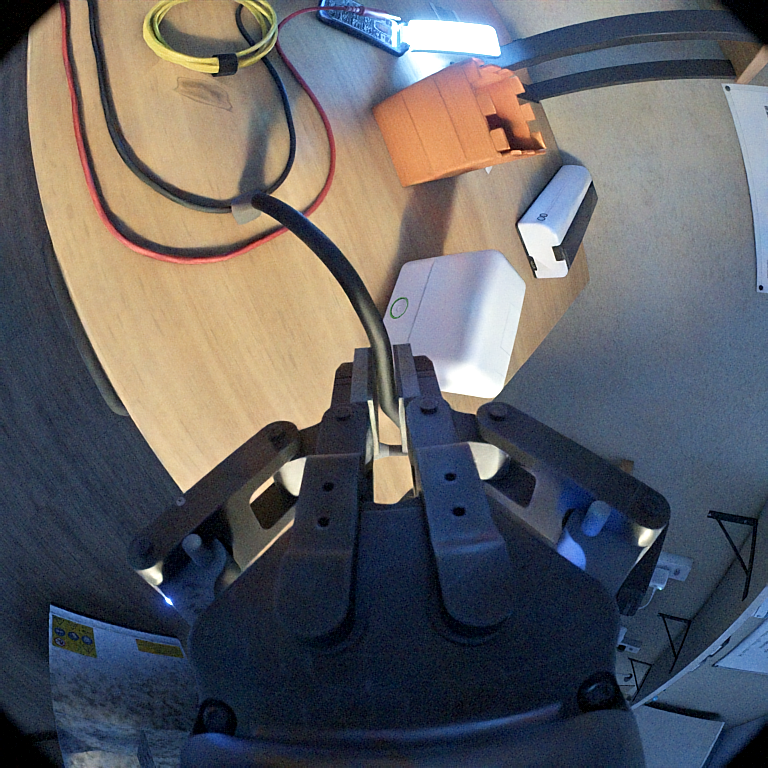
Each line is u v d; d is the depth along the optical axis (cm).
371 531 6.9
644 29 11.9
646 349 52.9
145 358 14.3
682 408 51.9
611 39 14.8
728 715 60.0
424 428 9.3
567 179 39.0
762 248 27.6
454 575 5.1
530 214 34.5
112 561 70.4
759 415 38.7
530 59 21.2
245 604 5.5
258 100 15.4
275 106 16.2
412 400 10.4
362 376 11.8
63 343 60.6
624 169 39.1
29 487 54.1
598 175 42.8
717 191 29.6
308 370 20.6
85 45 6.7
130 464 75.6
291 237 18.7
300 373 20.2
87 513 66.3
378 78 20.6
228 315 17.0
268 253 17.9
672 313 45.9
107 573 68.9
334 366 21.7
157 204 13.3
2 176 36.2
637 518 6.1
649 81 26.7
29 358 53.9
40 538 54.9
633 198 40.9
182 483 16.0
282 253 18.5
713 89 19.8
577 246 36.6
